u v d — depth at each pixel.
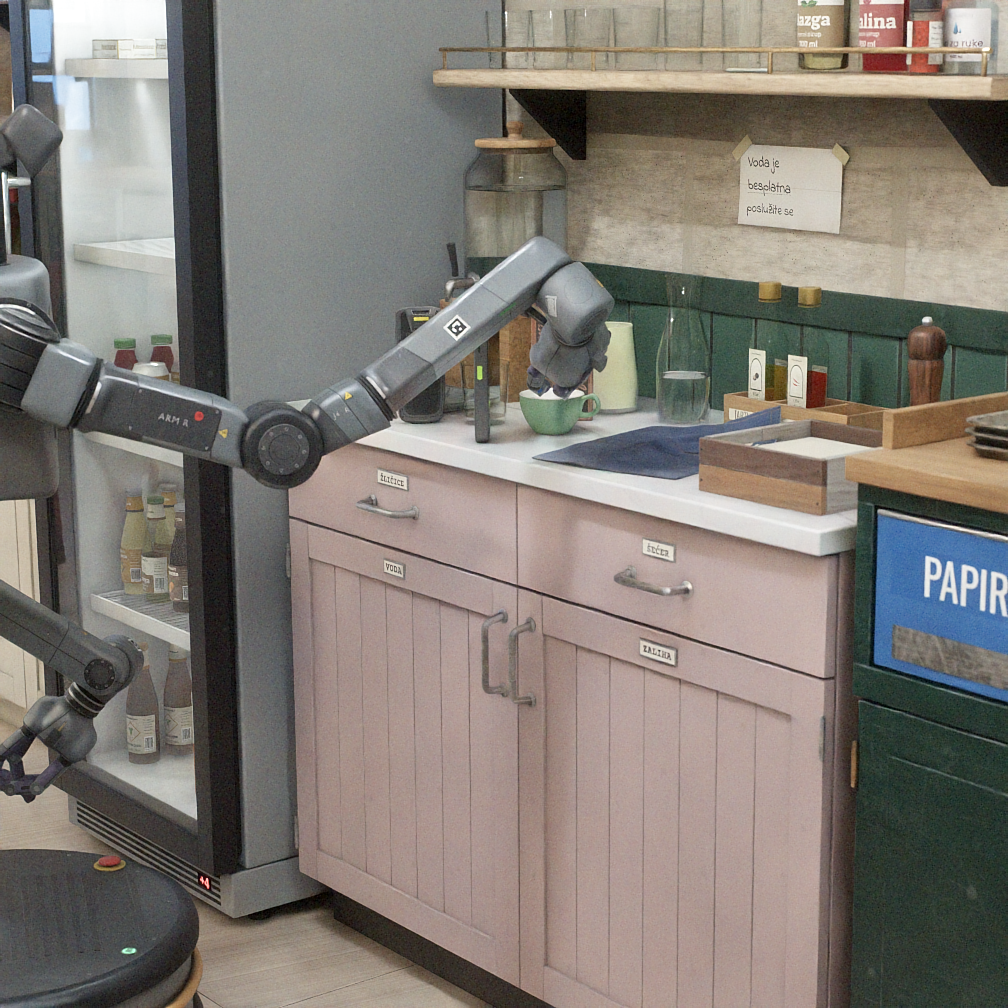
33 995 2.854
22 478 2.863
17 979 2.901
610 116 3.558
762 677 2.736
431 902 3.406
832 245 3.214
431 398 3.324
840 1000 2.764
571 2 3.602
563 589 3.028
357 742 3.513
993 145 2.905
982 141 2.890
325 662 3.556
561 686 3.071
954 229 3.027
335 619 3.515
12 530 4.539
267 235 3.511
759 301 3.334
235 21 3.412
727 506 2.734
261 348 3.538
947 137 3.015
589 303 2.842
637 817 2.977
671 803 2.917
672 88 3.140
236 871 3.682
